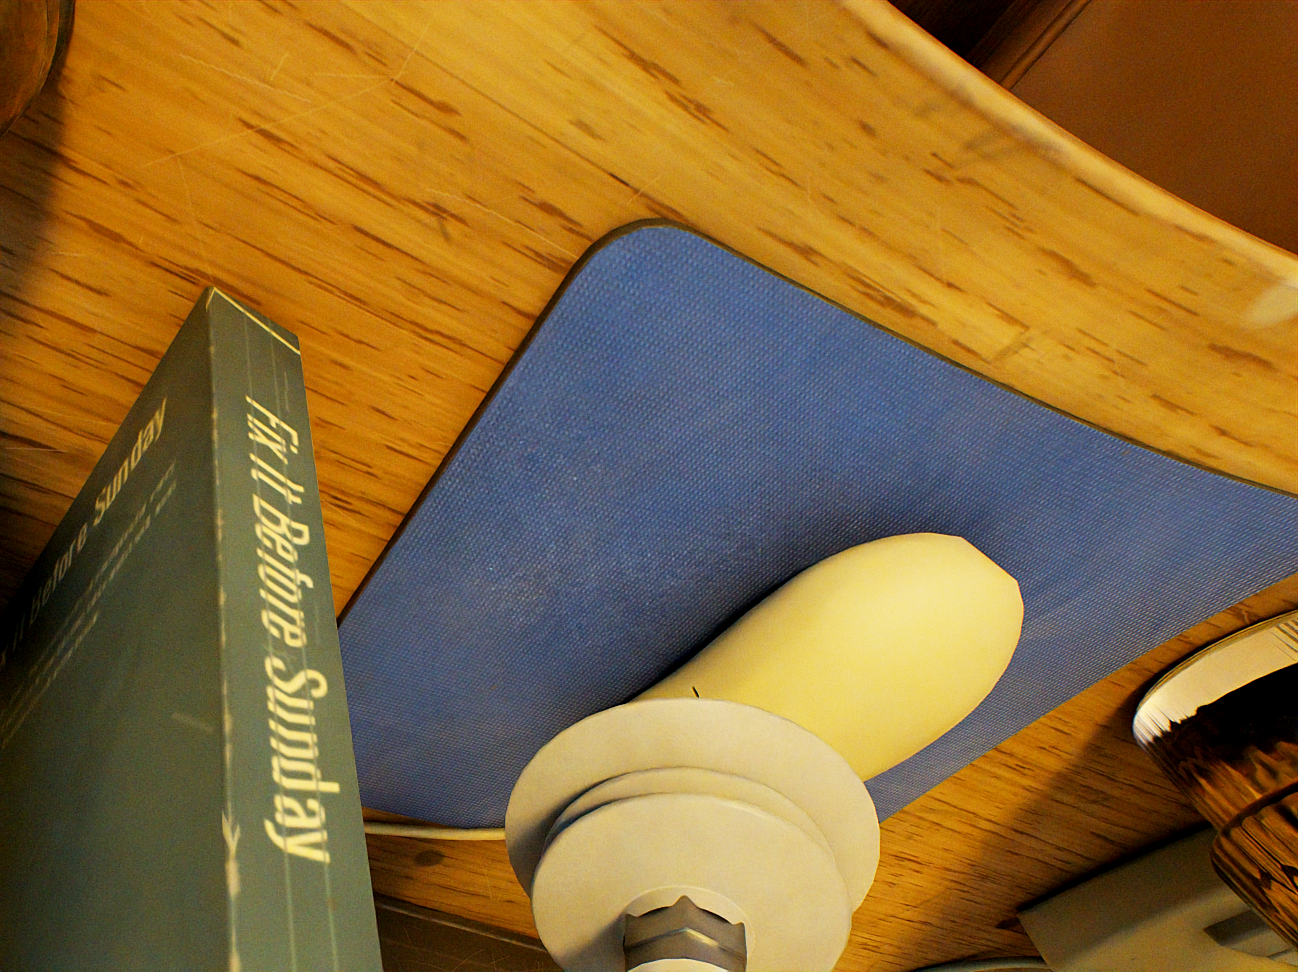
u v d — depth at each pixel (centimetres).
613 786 12.5
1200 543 25.2
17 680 20.9
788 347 20.1
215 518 14.6
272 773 12.0
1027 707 29.5
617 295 19.0
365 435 21.3
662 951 11.5
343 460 21.7
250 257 18.4
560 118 17.1
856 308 20.1
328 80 16.4
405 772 29.5
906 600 21.8
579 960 13.2
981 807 34.0
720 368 20.4
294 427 17.3
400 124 16.9
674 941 11.5
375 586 23.9
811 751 12.3
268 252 18.3
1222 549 25.4
